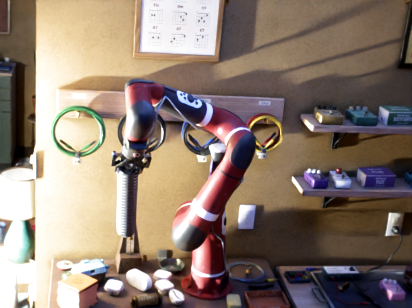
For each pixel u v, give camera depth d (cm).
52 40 267.5
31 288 305.7
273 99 287.6
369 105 298.2
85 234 297.2
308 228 313.9
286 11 278.5
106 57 273.1
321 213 312.3
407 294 296.0
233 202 303.4
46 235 294.5
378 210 316.6
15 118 617.1
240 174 246.9
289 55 284.9
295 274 310.0
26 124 623.7
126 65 275.4
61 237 295.9
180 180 295.8
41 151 281.7
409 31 287.8
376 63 292.2
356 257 323.3
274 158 299.4
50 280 281.5
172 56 275.3
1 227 362.4
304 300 290.8
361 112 289.2
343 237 318.5
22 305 363.8
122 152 239.9
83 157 285.4
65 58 270.6
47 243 295.8
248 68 283.9
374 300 289.0
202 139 291.2
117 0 266.4
